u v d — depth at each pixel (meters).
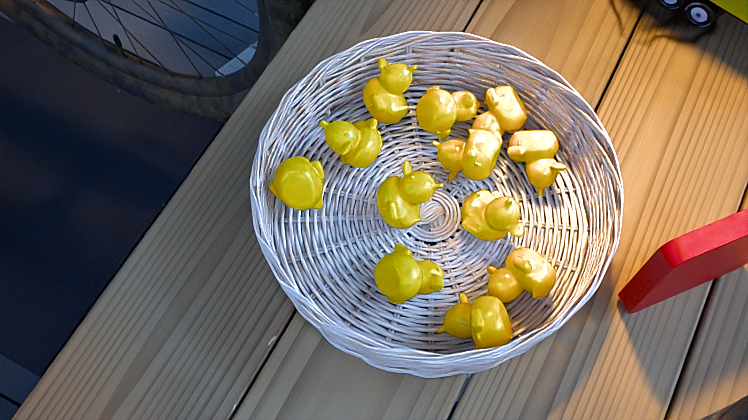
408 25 0.647
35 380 1.358
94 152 1.549
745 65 0.633
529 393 0.512
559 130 0.603
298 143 0.584
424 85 0.613
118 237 1.468
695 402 0.511
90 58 1.226
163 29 1.702
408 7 0.655
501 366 0.520
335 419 0.503
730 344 0.529
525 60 0.552
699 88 0.622
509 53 0.564
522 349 0.474
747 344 0.529
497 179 0.572
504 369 0.519
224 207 0.570
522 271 0.503
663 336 0.531
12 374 1.362
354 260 0.540
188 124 1.581
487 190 0.570
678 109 0.613
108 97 1.608
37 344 1.375
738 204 0.577
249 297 0.539
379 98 0.563
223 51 1.677
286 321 0.534
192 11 1.725
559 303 0.532
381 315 0.524
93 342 0.524
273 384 0.513
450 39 0.570
